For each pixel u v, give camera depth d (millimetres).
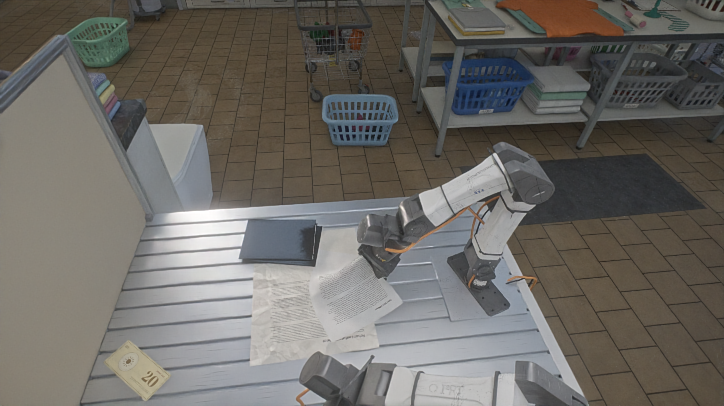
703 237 2384
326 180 2683
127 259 1072
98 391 844
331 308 1000
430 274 1086
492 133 3147
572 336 1895
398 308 1007
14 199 687
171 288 1034
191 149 1976
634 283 2127
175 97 3438
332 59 3479
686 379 1758
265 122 3185
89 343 875
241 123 3166
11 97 671
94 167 942
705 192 2686
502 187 766
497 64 2955
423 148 2978
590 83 3056
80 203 877
